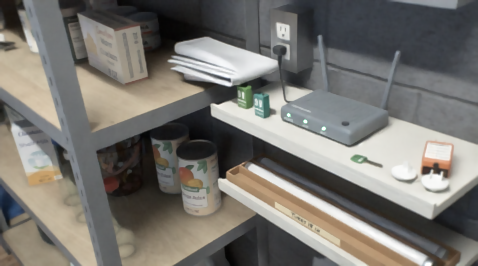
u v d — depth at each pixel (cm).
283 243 133.2
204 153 125.8
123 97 103.1
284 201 99.2
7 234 202.4
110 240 101.0
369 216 90.0
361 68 91.4
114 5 142.6
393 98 88.6
